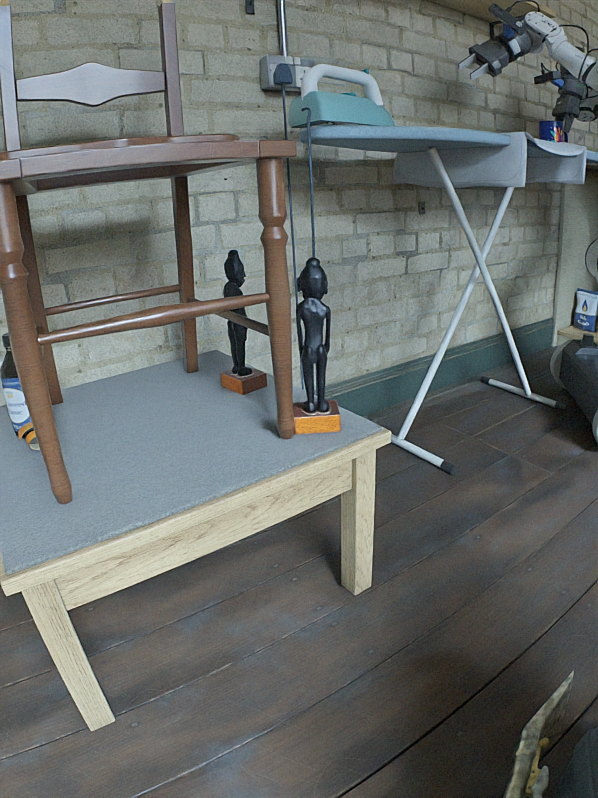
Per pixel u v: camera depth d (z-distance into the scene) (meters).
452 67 1.519
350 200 1.449
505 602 0.883
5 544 0.570
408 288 1.680
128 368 1.233
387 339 1.692
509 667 0.742
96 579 0.621
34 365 0.580
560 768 0.555
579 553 0.980
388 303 1.652
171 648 0.838
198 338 1.320
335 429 0.822
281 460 0.747
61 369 1.139
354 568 0.919
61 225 1.048
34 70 0.903
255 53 1.157
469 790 0.552
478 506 1.185
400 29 1.366
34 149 0.605
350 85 1.334
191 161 0.596
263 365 1.454
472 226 1.783
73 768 0.603
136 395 1.026
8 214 0.513
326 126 0.983
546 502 1.168
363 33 1.300
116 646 0.845
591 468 1.287
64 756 0.621
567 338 2.257
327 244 1.451
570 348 1.678
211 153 0.594
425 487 1.286
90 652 0.823
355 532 0.886
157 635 0.867
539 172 1.419
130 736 0.664
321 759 0.626
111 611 0.924
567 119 1.401
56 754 0.623
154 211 1.156
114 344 1.196
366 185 1.471
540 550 1.008
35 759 0.610
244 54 1.143
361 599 0.935
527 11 1.385
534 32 1.117
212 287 1.295
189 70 1.087
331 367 1.591
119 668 0.792
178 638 0.860
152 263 1.191
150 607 0.936
